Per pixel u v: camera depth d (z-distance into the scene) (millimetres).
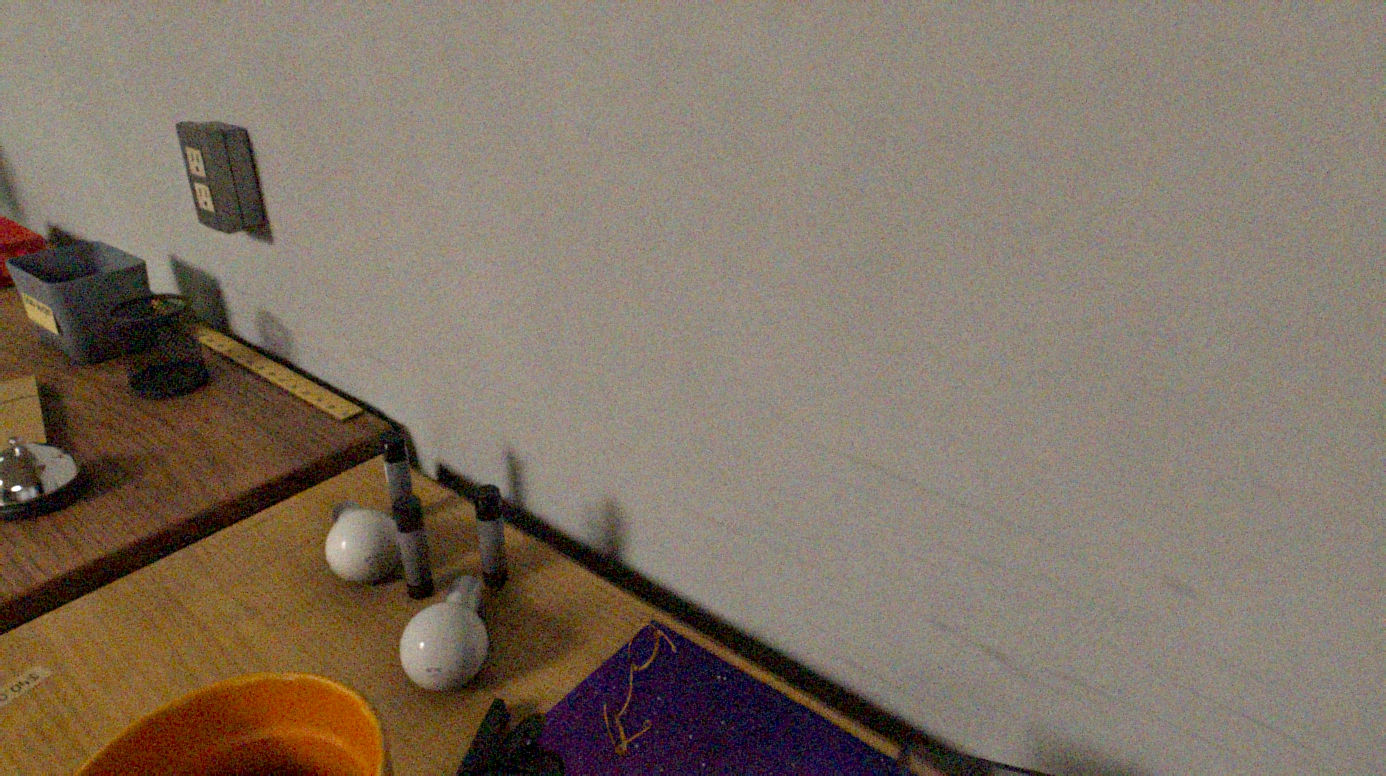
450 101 687
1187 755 479
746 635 684
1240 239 377
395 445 715
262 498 804
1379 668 402
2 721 556
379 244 829
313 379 1029
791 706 573
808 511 596
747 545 647
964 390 488
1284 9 341
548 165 641
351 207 838
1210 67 363
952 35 425
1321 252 361
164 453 845
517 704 574
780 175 516
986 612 531
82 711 564
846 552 587
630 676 587
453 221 740
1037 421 466
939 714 584
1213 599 440
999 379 472
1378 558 386
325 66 782
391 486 732
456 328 795
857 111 470
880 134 466
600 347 675
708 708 571
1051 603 500
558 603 664
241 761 433
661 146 566
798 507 600
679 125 550
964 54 424
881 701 615
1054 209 423
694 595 709
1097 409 443
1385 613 392
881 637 594
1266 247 372
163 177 1103
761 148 517
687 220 574
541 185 653
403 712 567
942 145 447
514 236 695
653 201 587
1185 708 470
